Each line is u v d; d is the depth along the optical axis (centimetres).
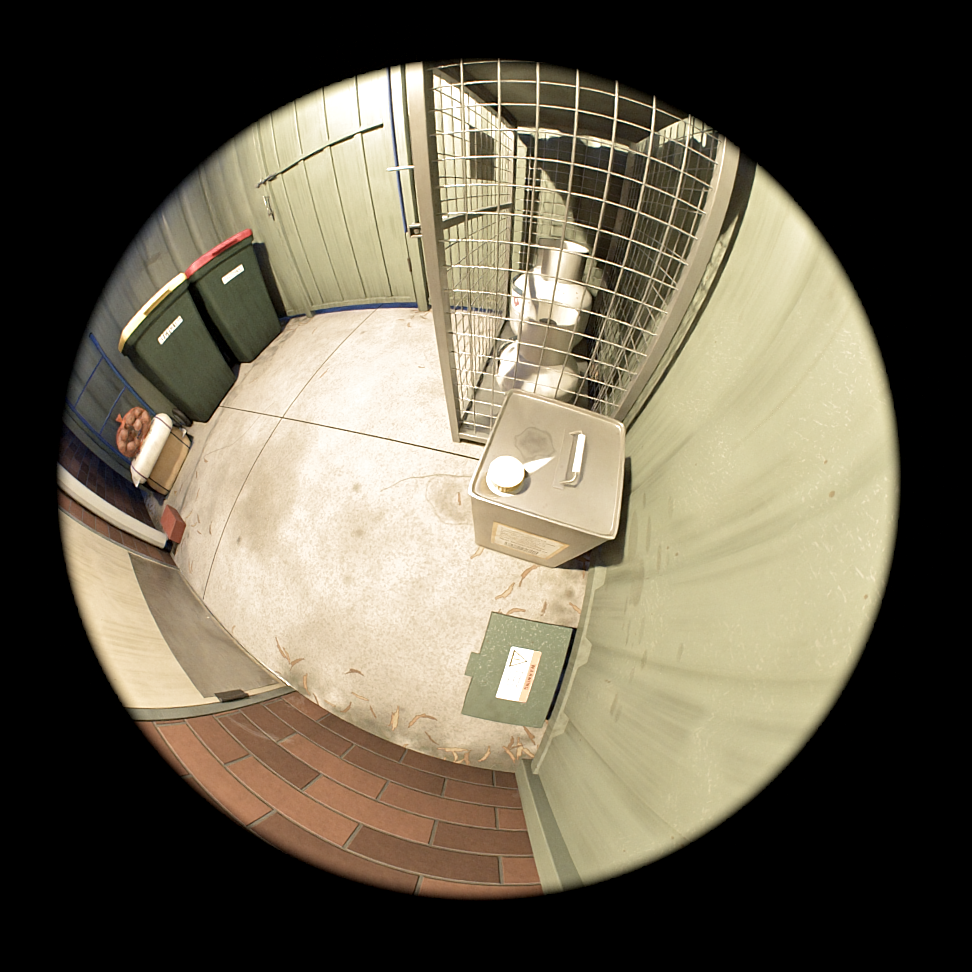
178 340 54.6
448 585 63.4
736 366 21.2
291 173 36.9
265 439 86.7
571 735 34.6
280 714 31.5
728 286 17.4
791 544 10.0
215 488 76.4
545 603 60.7
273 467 80.2
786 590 9.1
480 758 40.4
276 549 66.2
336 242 86.0
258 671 42.7
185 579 56.1
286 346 120.7
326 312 136.8
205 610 50.1
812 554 7.2
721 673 12.9
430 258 31.9
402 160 44.6
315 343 117.3
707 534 25.2
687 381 32.2
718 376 25.2
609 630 40.1
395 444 82.9
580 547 41.7
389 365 101.9
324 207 64.1
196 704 13.8
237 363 122.1
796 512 10.9
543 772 30.5
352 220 74.4
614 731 22.3
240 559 63.6
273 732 23.9
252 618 54.9
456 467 78.7
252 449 84.7
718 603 17.5
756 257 9.4
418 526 70.6
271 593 59.6
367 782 22.9
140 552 36.6
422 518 71.6
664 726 14.8
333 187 53.2
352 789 19.0
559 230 70.0
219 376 94.3
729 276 16.4
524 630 50.1
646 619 30.3
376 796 19.4
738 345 19.5
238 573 61.3
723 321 20.7
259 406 96.7
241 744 14.1
